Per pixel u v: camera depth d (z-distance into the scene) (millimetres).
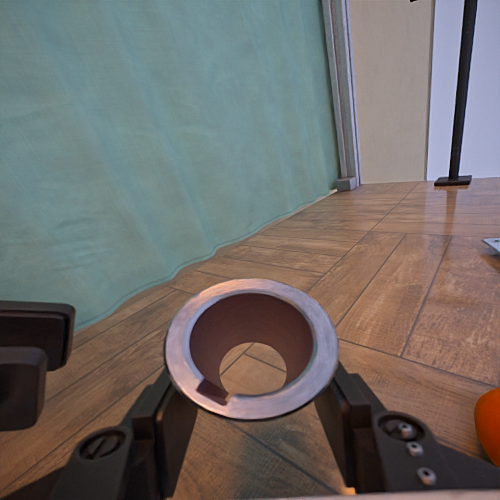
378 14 1266
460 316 219
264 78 474
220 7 395
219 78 411
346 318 241
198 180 416
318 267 341
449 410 153
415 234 382
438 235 366
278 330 109
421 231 388
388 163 1683
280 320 97
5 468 167
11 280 255
